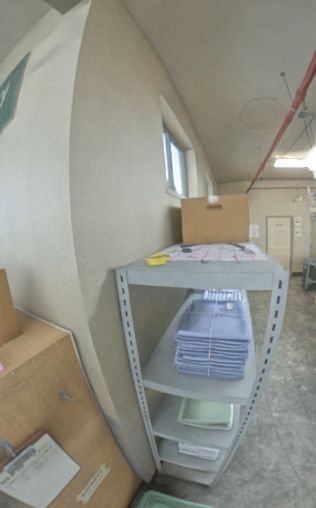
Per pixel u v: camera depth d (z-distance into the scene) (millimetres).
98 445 438
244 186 5335
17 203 476
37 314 530
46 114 370
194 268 455
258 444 905
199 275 420
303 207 4657
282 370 1735
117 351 524
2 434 177
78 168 385
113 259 528
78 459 334
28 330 425
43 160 393
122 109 538
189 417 621
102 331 466
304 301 3382
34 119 395
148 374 589
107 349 479
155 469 758
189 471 751
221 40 679
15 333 378
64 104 339
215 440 537
